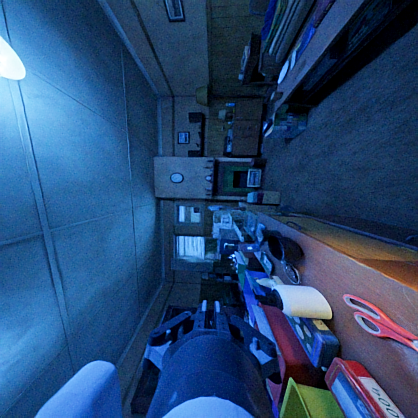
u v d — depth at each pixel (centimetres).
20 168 93.1
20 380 99.4
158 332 11.7
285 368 51.0
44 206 107.6
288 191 169.5
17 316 95.8
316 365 30.2
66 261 126.5
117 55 174.0
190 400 5.3
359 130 89.2
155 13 155.2
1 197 85.4
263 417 5.3
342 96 102.9
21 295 97.2
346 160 96.8
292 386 46.9
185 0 143.8
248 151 261.9
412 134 64.9
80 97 130.6
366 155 84.2
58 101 112.9
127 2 146.6
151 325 269.7
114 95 172.9
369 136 83.1
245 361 7.8
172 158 288.7
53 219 114.2
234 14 153.6
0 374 89.4
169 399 5.7
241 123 254.4
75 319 138.5
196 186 297.9
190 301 329.3
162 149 319.7
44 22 101.1
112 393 5.3
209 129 302.5
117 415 5.0
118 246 196.9
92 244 153.3
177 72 234.0
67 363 132.9
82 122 133.9
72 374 138.7
